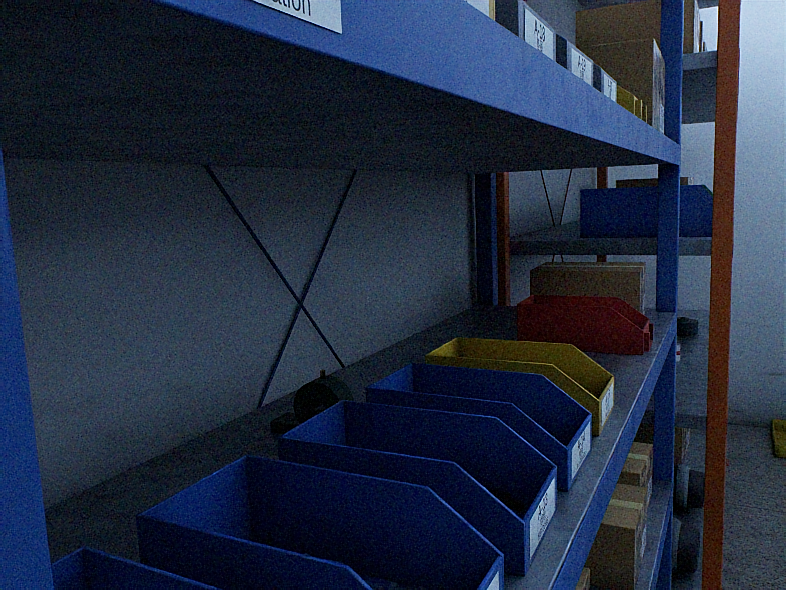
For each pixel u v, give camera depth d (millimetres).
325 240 1011
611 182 3358
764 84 3048
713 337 1459
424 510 436
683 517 2165
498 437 563
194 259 772
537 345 835
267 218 890
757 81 3059
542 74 381
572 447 595
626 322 1052
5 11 147
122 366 685
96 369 657
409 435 600
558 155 860
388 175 1197
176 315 749
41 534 112
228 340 828
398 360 1079
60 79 226
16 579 108
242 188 843
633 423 798
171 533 398
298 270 958
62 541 534
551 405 687
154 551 407
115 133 399
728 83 1378
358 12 195
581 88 476
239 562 376
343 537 469
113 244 670
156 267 721
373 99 301
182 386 761
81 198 636
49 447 614
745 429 3243
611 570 1060
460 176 1511
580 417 674
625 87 1071
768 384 3216
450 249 1471
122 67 211
